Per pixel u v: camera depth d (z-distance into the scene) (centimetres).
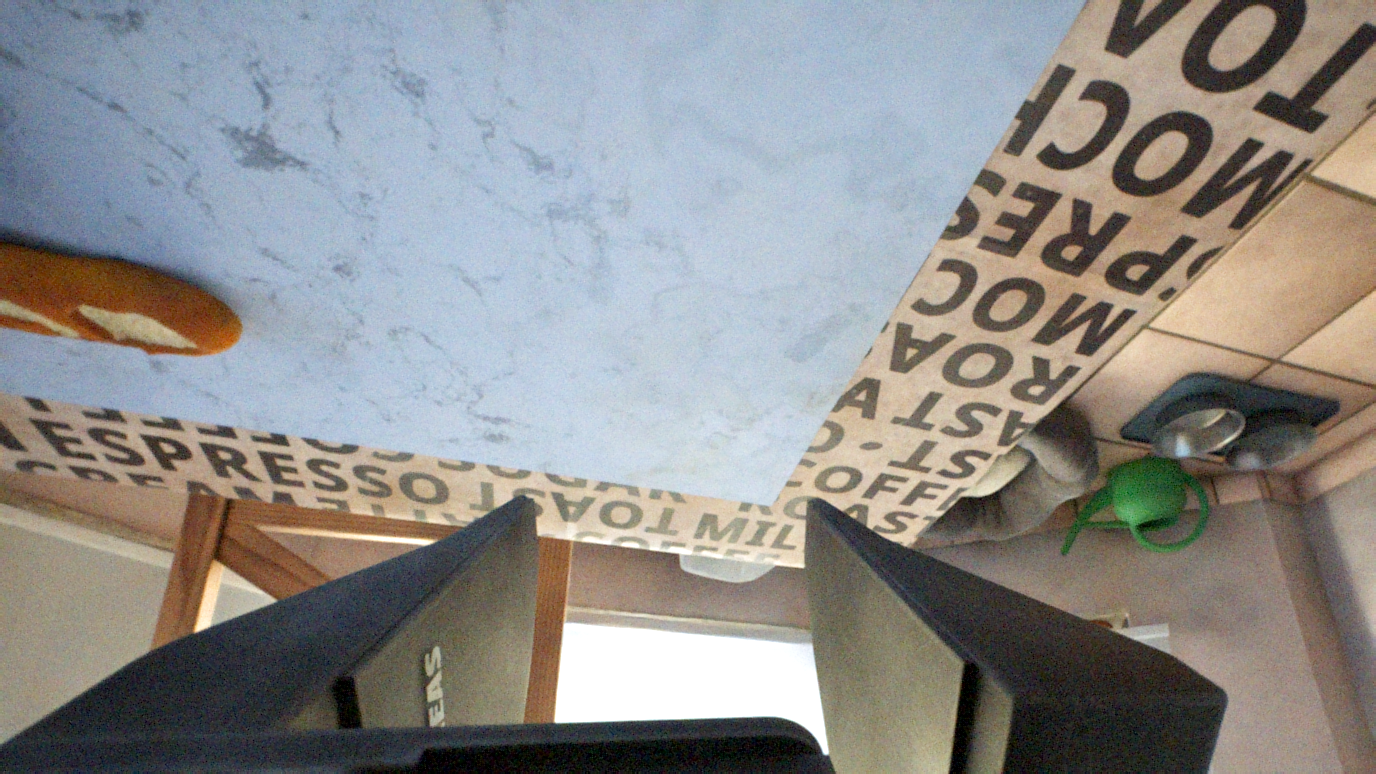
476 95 25.5
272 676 6.2
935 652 7.8
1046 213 30.4
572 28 23.7
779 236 31.1
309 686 6.1
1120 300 34.7
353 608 7.6
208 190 28.6
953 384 40.2
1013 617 8.1
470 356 37.3
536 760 5.4
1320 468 190.2
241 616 7.3
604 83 25.2
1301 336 149.1
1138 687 6.6
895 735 9.0
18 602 126.0
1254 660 179.0
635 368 38.4
